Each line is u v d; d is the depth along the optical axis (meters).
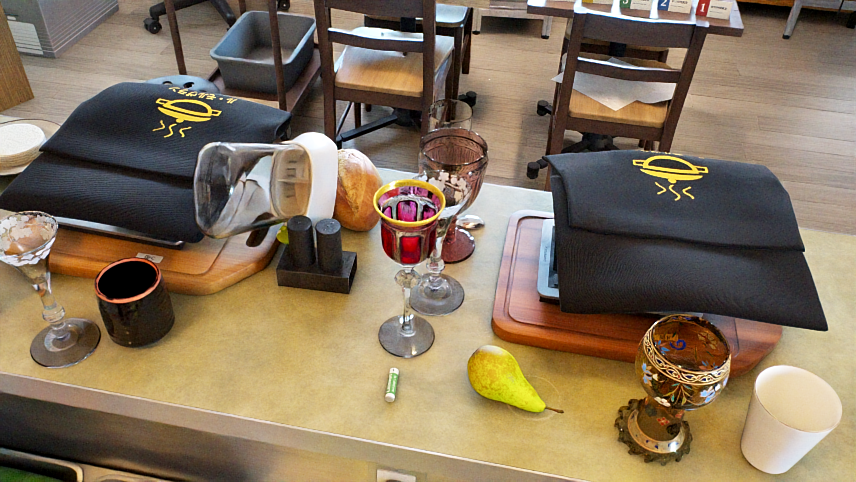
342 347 0.922
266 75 3.002
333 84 2.523
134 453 0.979
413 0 2.230
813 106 3.376
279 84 2.796
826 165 3.027
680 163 0.991
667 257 0.848
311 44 3.258
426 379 0.889
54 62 3.461
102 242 1.023
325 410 0.852
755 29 3.959
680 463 0.814
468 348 0.928
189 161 0.963
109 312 0.860
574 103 2.448
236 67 3.002
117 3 3.871
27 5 3.331
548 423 0.848
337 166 1.048
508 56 3.646
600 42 2.811
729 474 0.806
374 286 1.004
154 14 3.657
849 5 3.719
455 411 0.856
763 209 0.915
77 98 3.231
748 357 0.904
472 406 0.862
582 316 0.947
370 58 2.637
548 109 3.176
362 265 1.034
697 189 0.953
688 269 0.833
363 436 0.827
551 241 1.020
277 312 0.963
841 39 3.902
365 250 1.057
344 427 0.835
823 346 0.948
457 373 0.898
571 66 2.285
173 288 0.976
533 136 3.119
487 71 3.526
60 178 0.928
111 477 0.966
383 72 2.564
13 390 0.896
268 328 0.942
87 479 0.998
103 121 1.018
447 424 0.843
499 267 1.040
